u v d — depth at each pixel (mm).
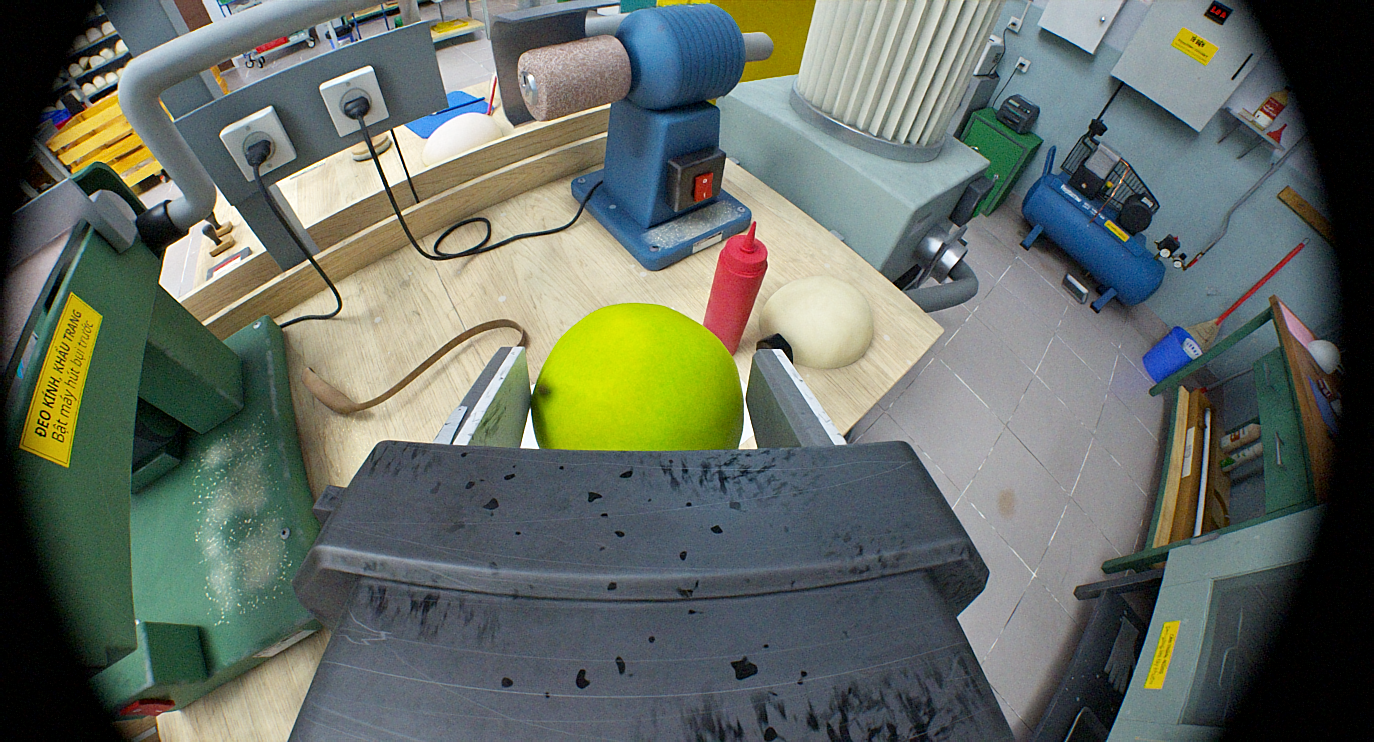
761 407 117
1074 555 1123
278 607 290
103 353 190
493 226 682
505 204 717
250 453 374
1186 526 991
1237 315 1365
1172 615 585
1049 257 2144
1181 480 1098
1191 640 494
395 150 868
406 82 474
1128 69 1299
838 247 708
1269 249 1122
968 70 600
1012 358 1633
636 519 53
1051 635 970
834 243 713
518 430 116
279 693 275
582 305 595
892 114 673
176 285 1555
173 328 311
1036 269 2046
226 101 326
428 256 553
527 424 488
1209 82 1017
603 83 438
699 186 591
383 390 495
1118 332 1828
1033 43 1722
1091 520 1199
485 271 622
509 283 610
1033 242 2211
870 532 51
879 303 640
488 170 808
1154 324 1829
